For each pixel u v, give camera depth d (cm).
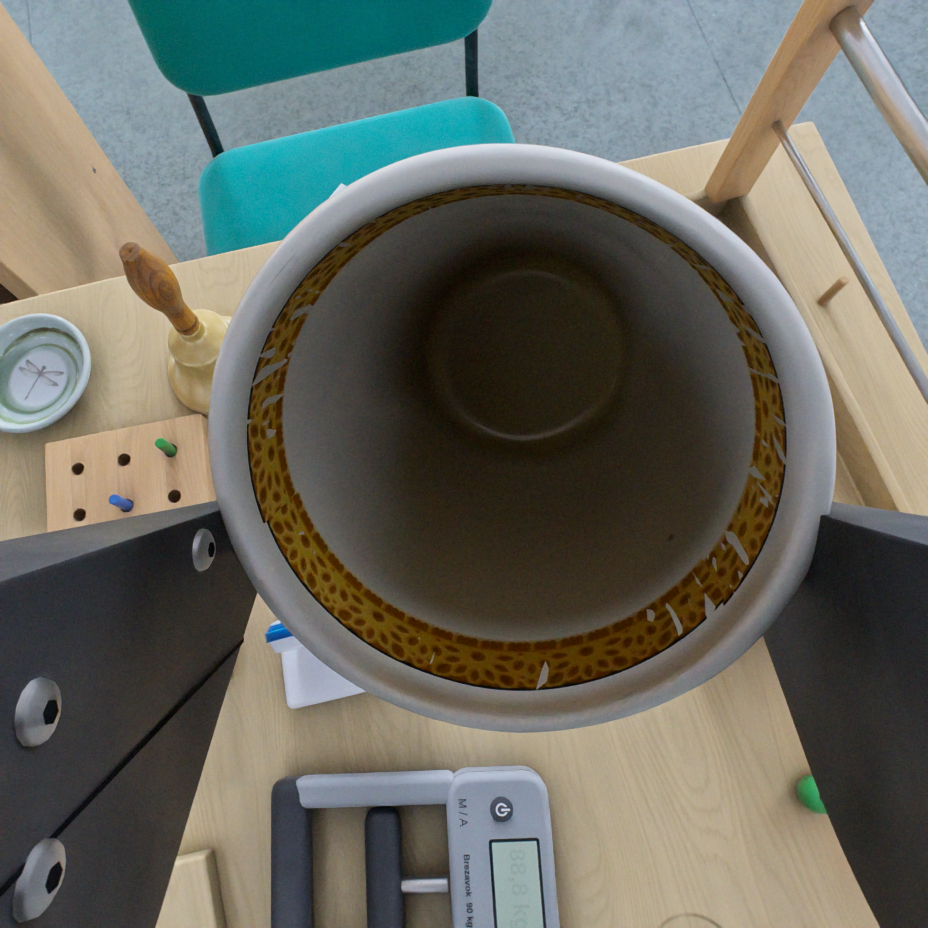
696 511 12.1
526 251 16.5
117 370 54.8
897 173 139.8
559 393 18.0
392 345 16.4
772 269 50.2
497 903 40.1
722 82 148.8
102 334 55.8
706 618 10.1
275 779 45.4
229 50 81.9
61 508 49.5
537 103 149.9
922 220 136.4
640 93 149.1
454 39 87.5
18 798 6.0
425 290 16.4
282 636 37.4
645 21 154.9
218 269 57.0
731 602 9.8
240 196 92.9
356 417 15.0
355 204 8.7
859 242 54.3
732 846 42.7
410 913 42.7
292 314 10.4
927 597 6.6
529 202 10.8
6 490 52.4
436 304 17.4
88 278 86.3
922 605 6.7
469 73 95.5
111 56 161.2
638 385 16.5
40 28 165.1
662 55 151.8
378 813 42.5
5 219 68.5
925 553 6.6
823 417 8.4
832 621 8.5
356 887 43.3
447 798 42.2
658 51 152.2
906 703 7.0
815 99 146.2
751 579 9.6
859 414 46.2
